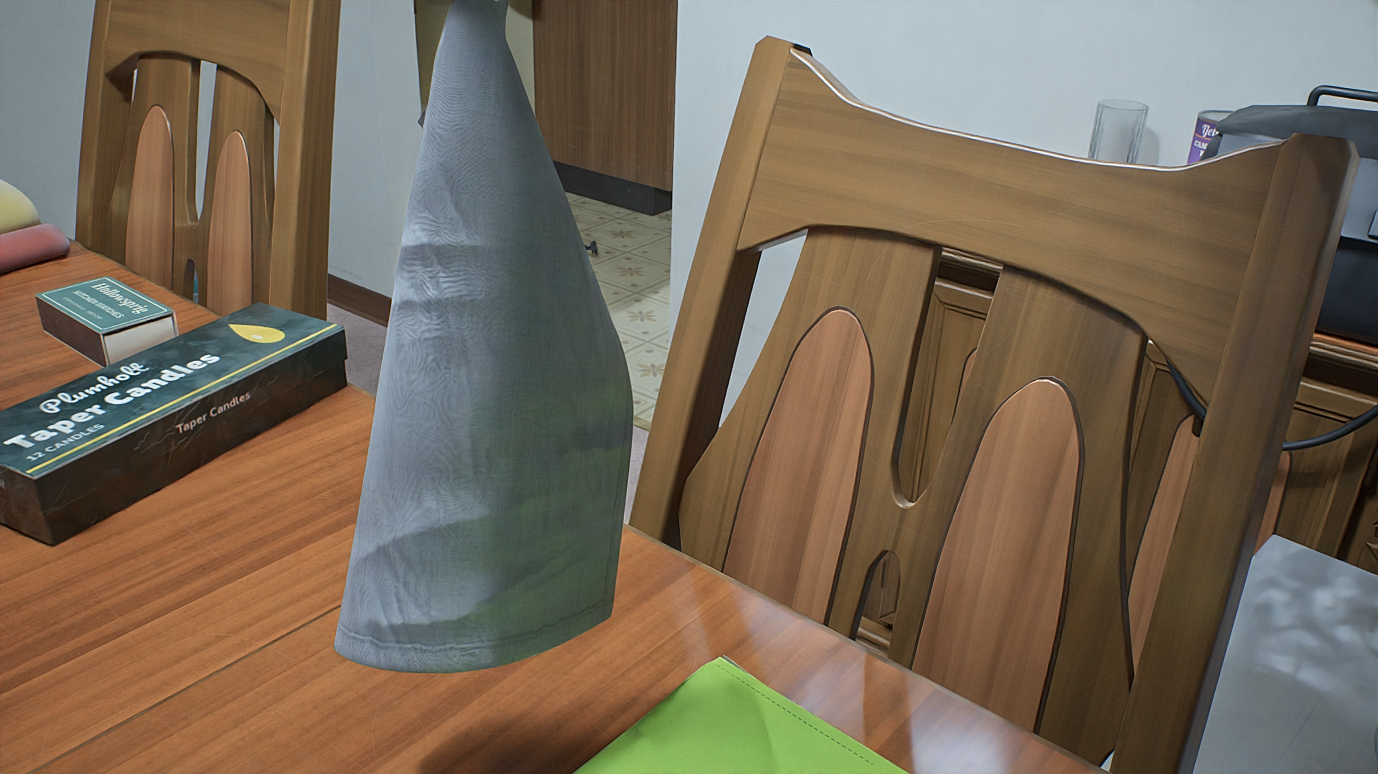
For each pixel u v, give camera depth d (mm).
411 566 457
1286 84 1460
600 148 3740
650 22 3441
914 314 699
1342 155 536
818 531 759
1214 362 578
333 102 1006
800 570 773
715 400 814
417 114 2693
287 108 995
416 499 454
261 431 869
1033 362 652
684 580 721
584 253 480
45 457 724
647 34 3463
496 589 470
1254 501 570
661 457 818
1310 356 1098
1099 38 1582
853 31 1808
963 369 1359
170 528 754
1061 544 648
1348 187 549
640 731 544
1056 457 645
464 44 420
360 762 575
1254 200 561
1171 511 1257
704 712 554
